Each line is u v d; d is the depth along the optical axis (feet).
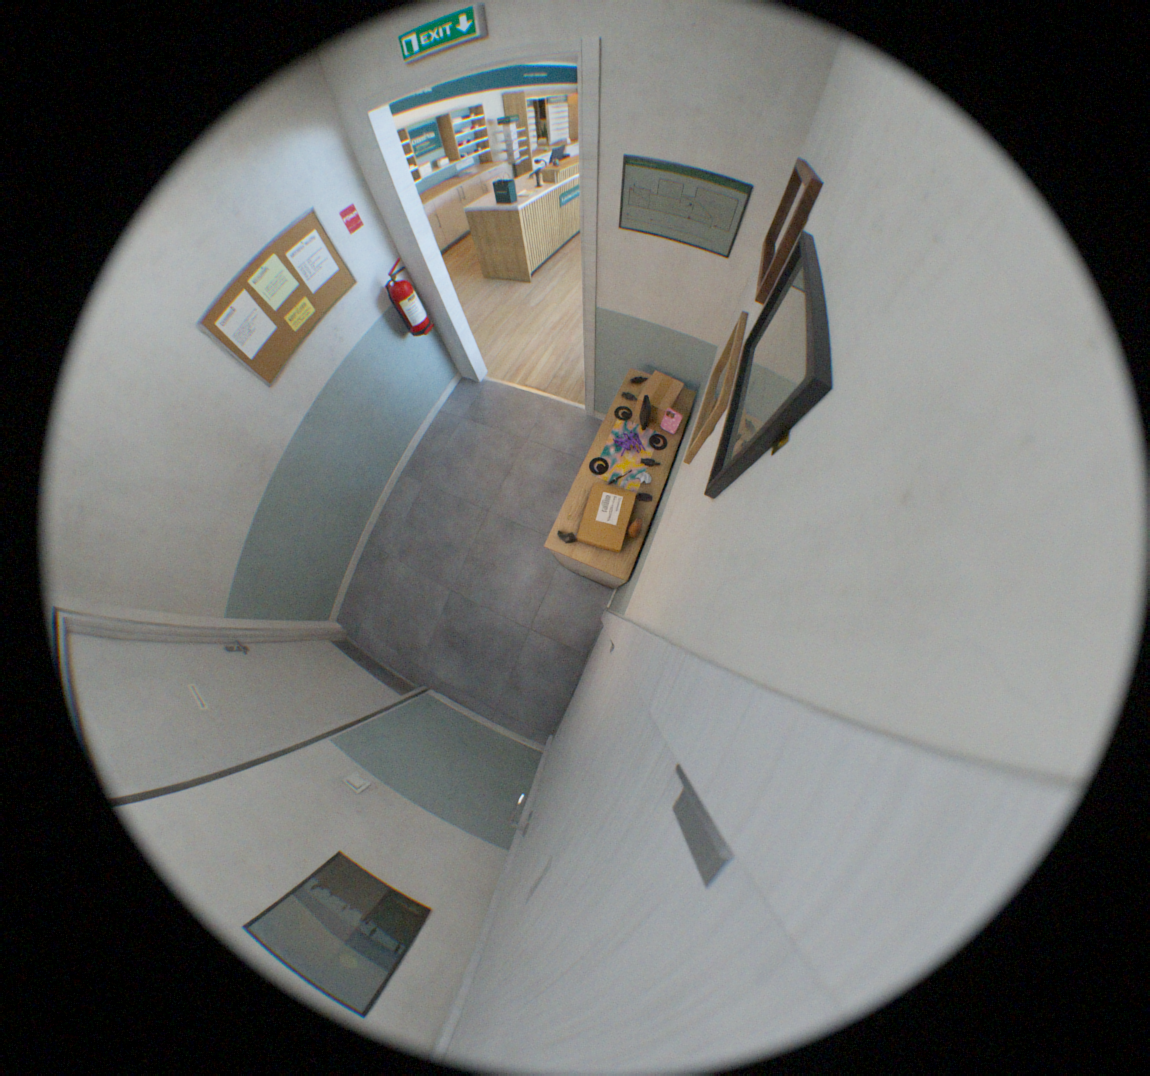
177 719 0.938
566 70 5.260
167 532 1.696
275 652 3.579
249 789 1.105
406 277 4.321
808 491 0.600
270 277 1.922
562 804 1.571
